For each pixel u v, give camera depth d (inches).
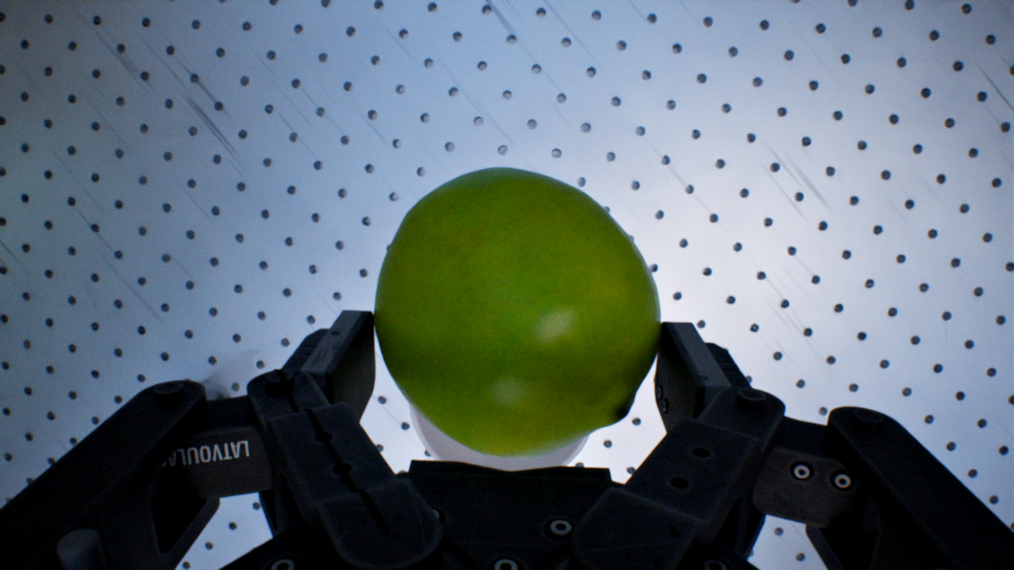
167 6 17.98
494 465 17.42
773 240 17.67
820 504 4.64
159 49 18.14
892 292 17.62
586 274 5.51
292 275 18.68
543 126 17.71
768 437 4.39
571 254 5.54
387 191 18.21
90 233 18.94
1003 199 17.13
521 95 17.65
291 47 17.90
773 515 4.80
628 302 5.64
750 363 18.12
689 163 17.57
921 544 3.56
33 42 18.36
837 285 17.70
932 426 17.99
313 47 17.86
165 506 4.79
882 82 16.98
